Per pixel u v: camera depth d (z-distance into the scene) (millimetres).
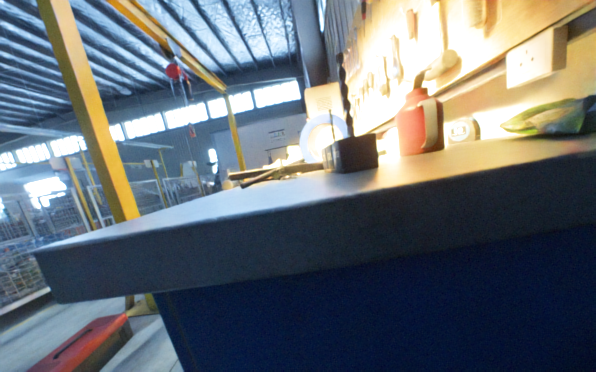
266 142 6195
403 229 85
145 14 1630
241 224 88
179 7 6993
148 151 13820
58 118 13320
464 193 81
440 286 112
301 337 123
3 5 5817
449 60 512
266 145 6214
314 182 166
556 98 445
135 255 93
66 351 813
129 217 1163
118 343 970
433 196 82
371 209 84
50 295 1801
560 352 118
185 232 90
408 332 119
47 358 790
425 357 123
